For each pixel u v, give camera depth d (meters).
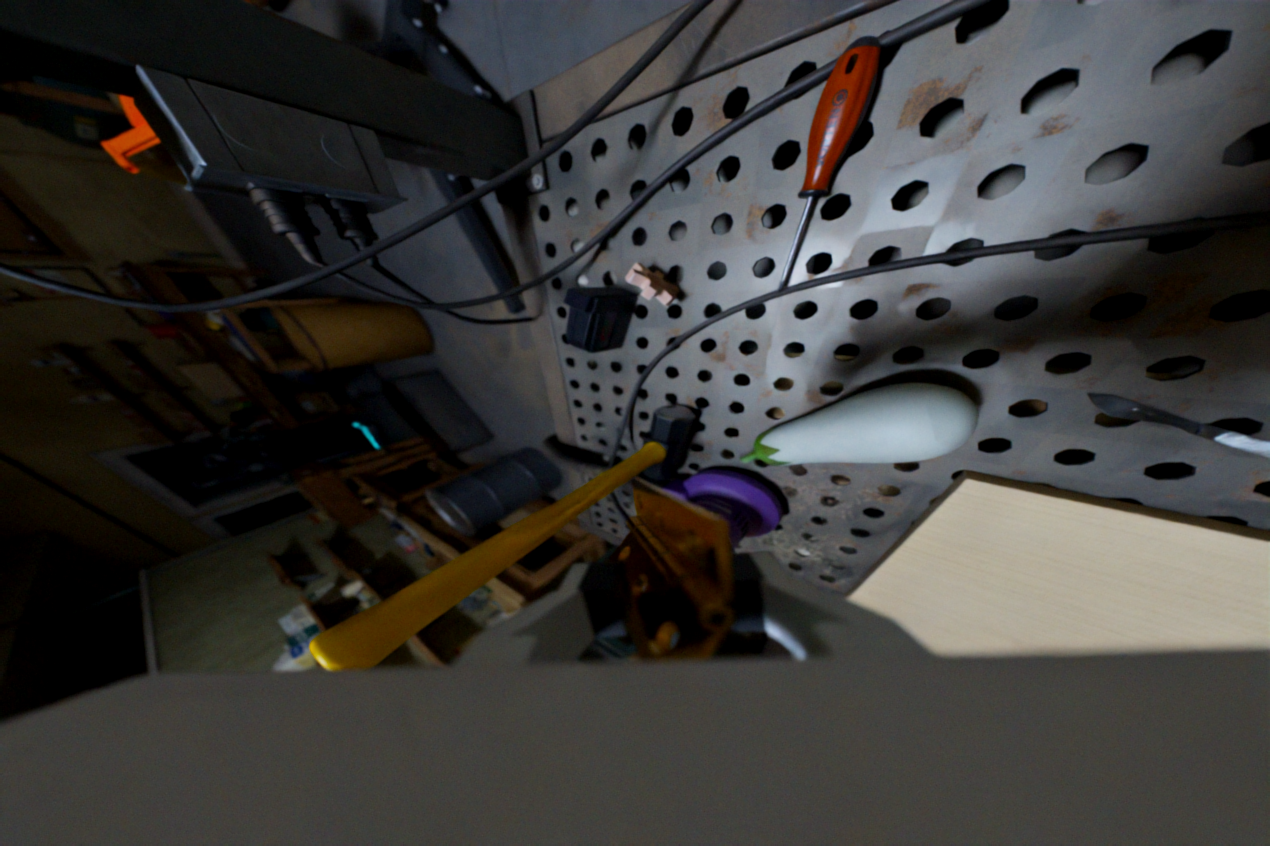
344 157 0.217
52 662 2.601
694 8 0.182
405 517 2.295
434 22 1.047
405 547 2.244
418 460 3.191
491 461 2.942
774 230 0.245
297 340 2.016
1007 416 0.234
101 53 0.151
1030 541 0.256
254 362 2.553
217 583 2.592
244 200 2.613
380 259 2.022
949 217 0.196
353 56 0.207
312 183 0.209
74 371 2.911
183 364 3.196
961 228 0.196
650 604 0.087
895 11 0.167
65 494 3.186
